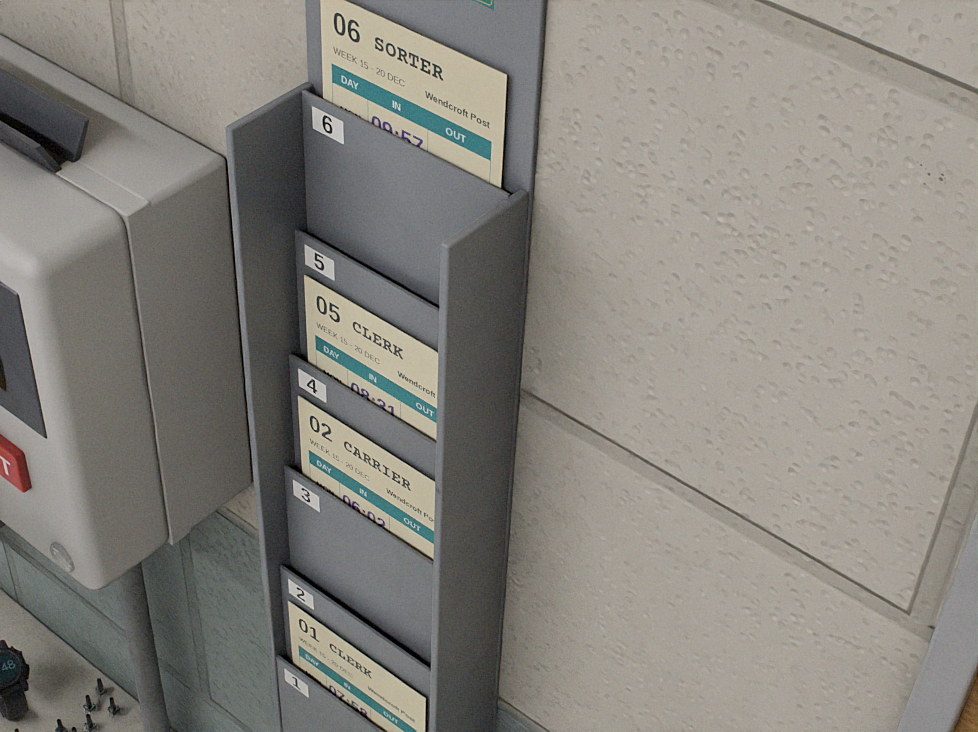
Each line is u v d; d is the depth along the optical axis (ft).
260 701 3.140
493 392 2.027
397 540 2.280
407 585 2.322
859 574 1.844
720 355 1.811
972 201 1.484
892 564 1.800
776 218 1.654
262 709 3.154
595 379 1.975
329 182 2.066
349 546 2.374
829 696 1.993
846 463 1.768
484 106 1.827
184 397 2.421
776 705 2.073
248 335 2.162
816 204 1.610
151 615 3.276
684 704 2.206
